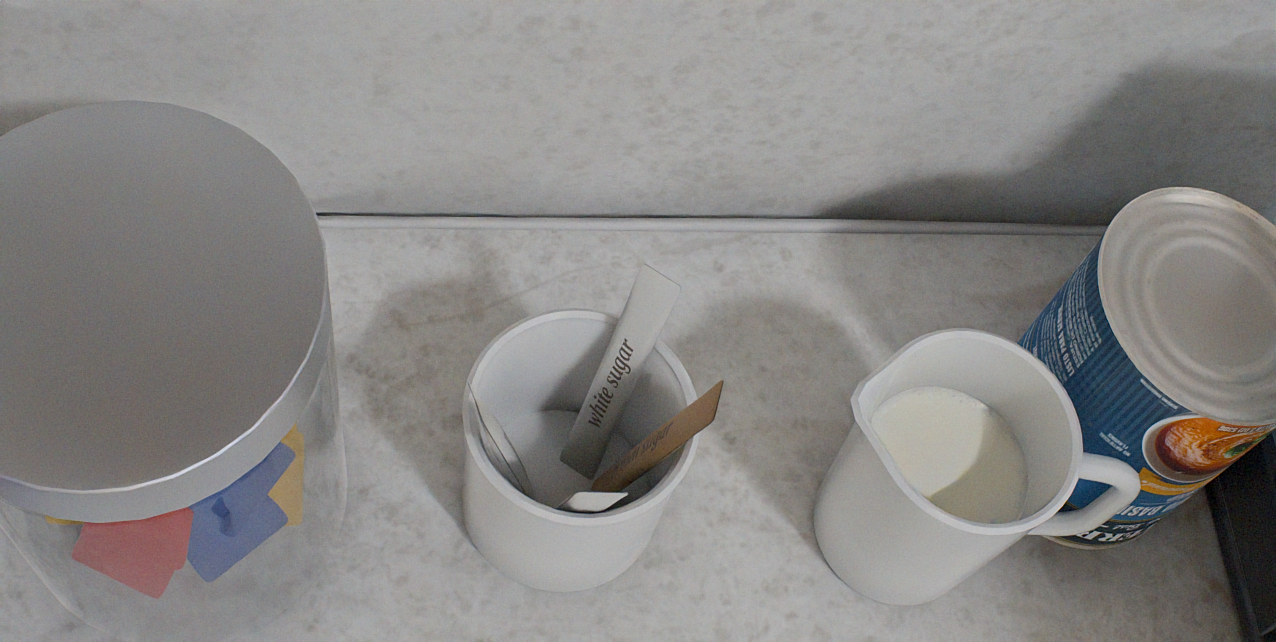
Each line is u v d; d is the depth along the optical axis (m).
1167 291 0.419
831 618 0.461
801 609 0.461
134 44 0.425
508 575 0.446
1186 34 0.477
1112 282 0.416
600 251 0.520
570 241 0.520
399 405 0.473
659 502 0.397
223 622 0.423
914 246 0.548
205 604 0.424
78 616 0.414
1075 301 0.432
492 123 0.485
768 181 0.536
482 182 0.517
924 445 0.442
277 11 0.421
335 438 0.463
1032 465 0.440
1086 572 0.486
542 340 0.428
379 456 0.462
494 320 0.497
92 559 0.407
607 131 0.497
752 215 0.557
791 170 0.531
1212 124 0.530
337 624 0.430
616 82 0.472
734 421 0.493
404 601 0.438
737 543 0.469
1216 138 0.539
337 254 0.500
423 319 0.492
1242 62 0.494
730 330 0.513
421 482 0.460
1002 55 0.479
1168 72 0.496
